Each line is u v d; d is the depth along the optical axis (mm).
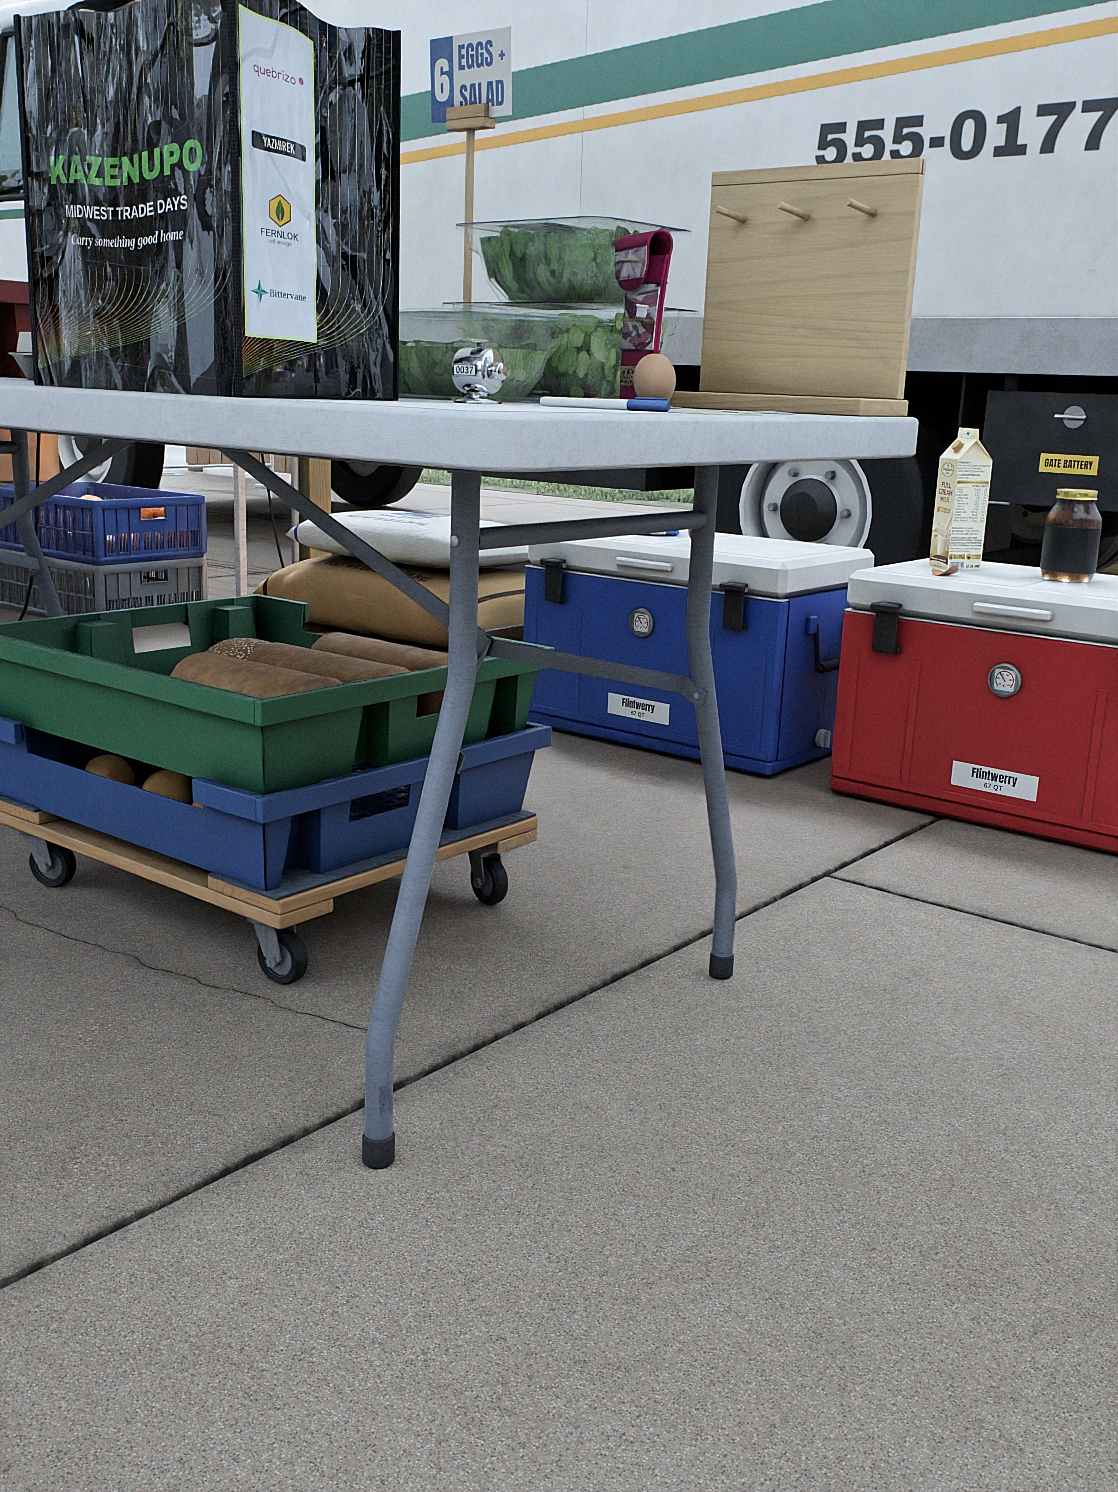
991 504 4422
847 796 2817
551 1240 1326
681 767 2984
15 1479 1022
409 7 5106
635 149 4633
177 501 4392
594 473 4980
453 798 2036
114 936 1991
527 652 1684
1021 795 2582
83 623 2208
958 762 2646
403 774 1895
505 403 1568
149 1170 1416
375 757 1923
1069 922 2184
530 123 4869
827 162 4236
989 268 3997
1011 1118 1583
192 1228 1324
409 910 1400
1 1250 1282
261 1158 1446
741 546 3049
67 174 1417
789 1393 1137
